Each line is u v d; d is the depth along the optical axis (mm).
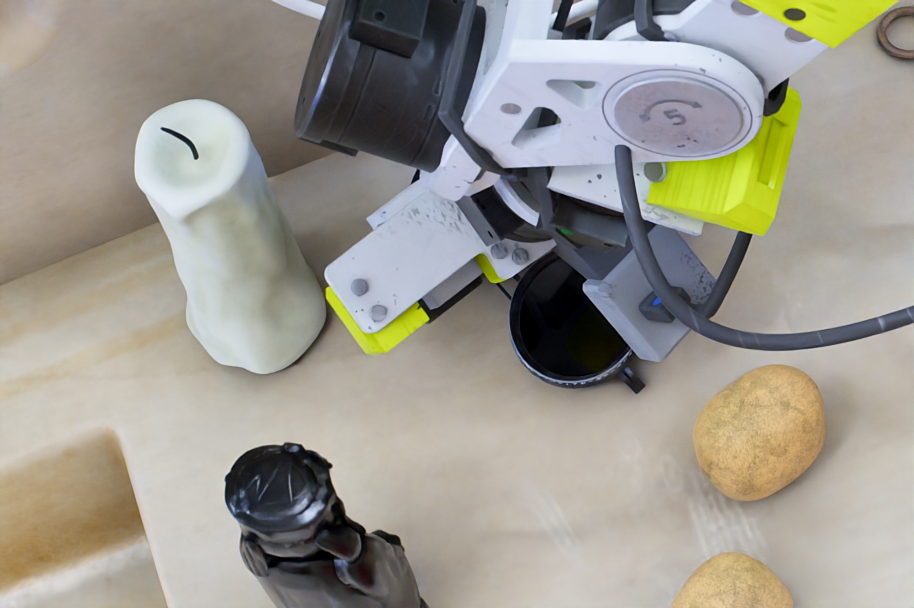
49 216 856
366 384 851
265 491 694
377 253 770
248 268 807
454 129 652
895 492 827
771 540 818
